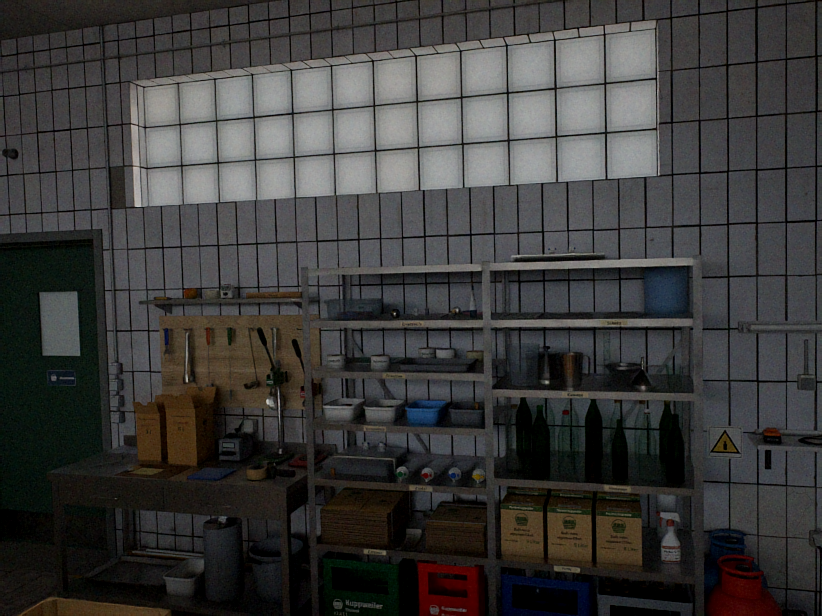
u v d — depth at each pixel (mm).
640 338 3529
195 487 3527
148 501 3637
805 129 3280
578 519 3148
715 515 3476
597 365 3413
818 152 3270
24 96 4476
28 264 4939
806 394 3337
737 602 2933
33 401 4989
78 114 4372
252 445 4019
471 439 3795
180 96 4315
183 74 4158
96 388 4836
